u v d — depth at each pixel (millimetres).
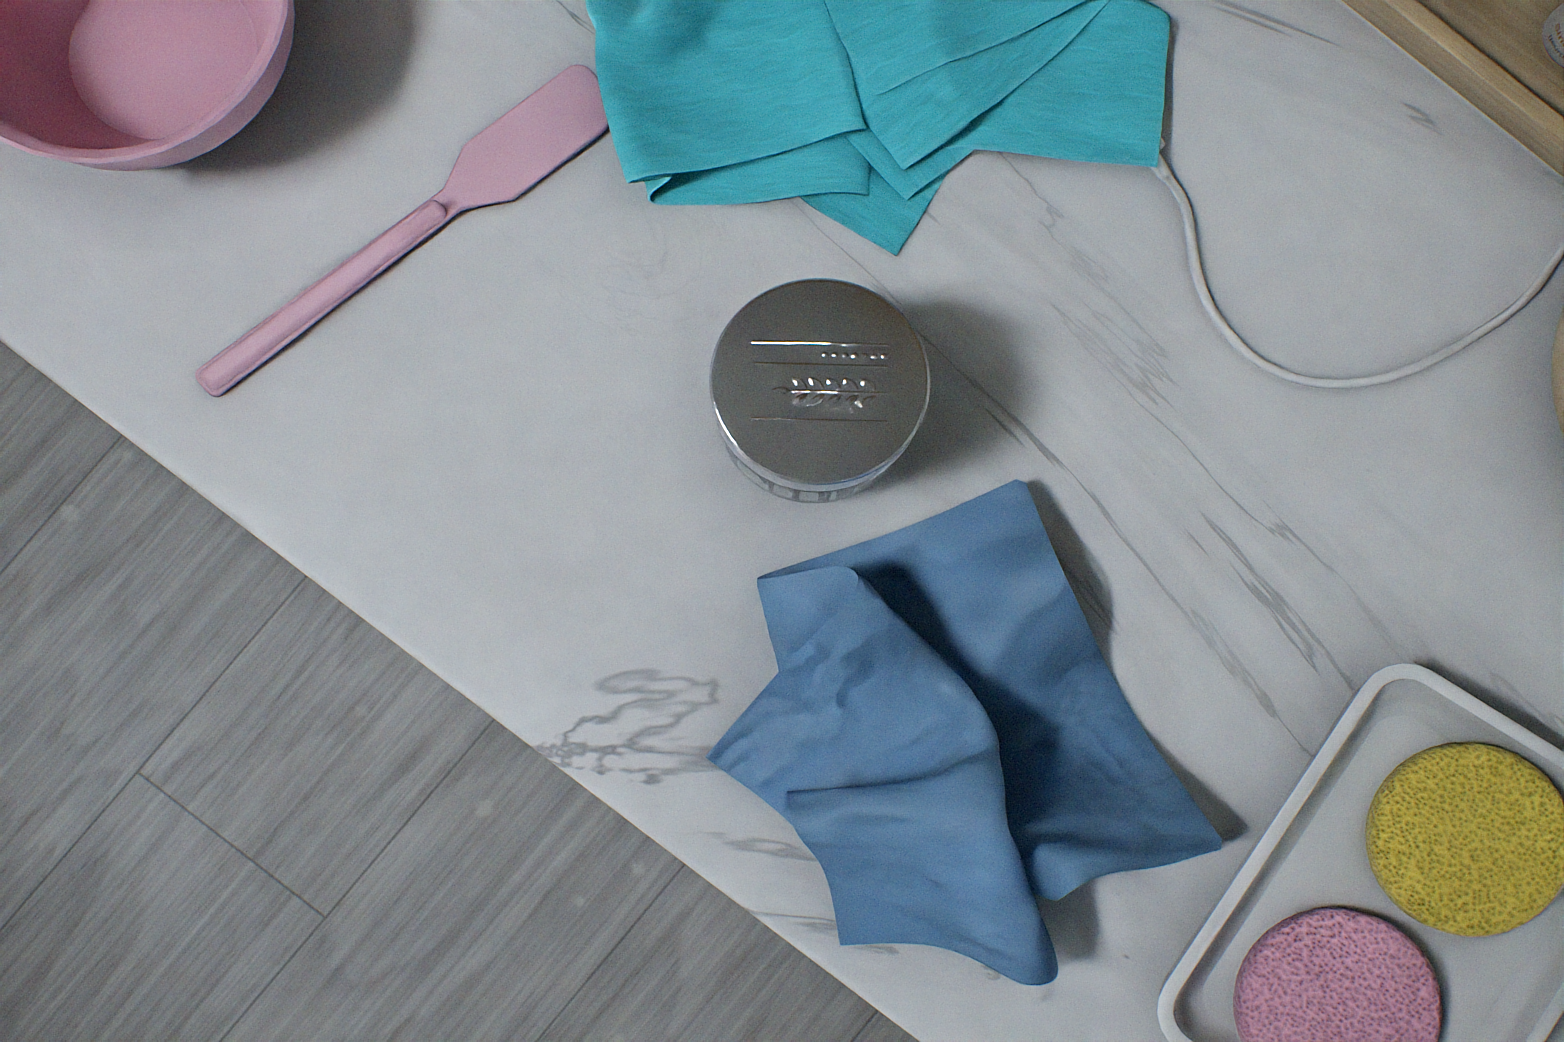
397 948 1496
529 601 629
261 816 1506
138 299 638
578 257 641
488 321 639
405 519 631
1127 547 634
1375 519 636
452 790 1510
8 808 1503
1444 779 610
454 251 641
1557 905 618
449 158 644
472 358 637
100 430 1536
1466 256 646
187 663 1517
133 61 641
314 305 631
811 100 636
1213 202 646
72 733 1510
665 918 1502
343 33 648
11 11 621
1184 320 642
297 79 646
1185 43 652
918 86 633
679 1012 1494
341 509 631
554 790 1511
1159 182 647
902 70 631
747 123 639
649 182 634
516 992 1494
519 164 639
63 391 1539
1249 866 603
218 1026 1488
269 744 1512
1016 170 646
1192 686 629
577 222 643
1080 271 643
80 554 1525
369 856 1503
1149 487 636
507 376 637
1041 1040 616
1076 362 640
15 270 638
